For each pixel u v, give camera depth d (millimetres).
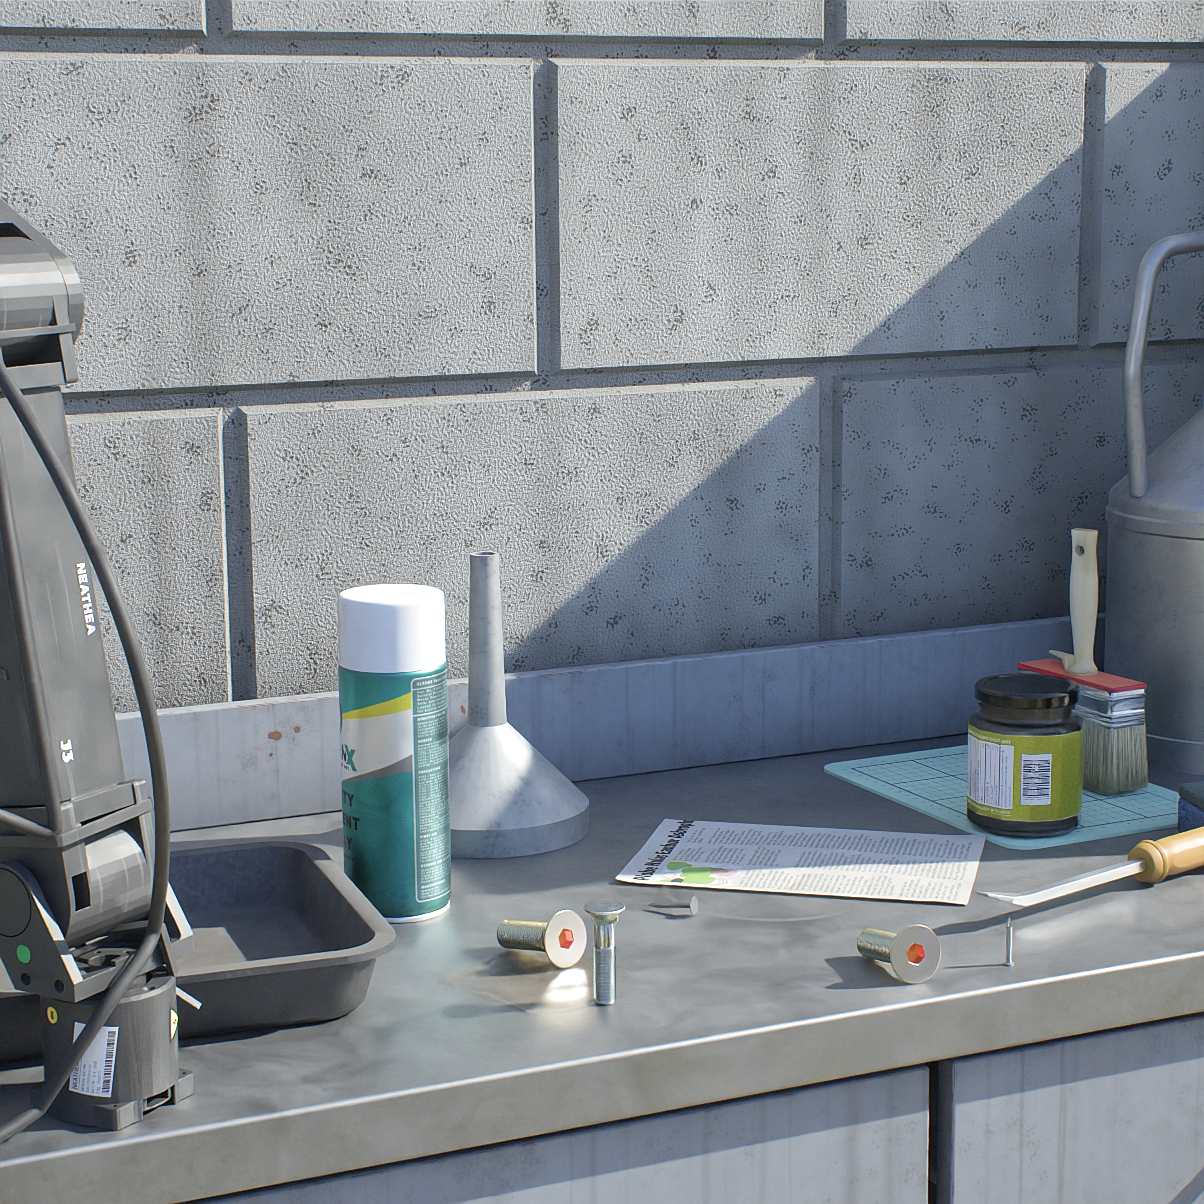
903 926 1376
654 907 1415
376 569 1654
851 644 1776
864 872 1473
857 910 1406
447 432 1660
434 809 1387
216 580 1608
